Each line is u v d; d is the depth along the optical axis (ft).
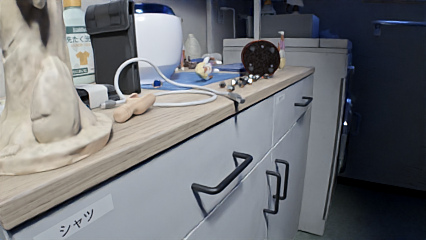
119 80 1.559
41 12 0.600
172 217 1.013
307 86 3.138
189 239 1.147
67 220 0.605
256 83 1.933
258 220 2.047
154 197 0.904
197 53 3.630
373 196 5.314
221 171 1.343
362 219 4.597
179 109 1.186
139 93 1.591
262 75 2.229
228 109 1.294
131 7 1.450
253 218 1.923
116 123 0.989
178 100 1.382
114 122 1.004
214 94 1.421
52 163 0.599
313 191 4.096
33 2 0.525
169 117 1.057
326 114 3.703
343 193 5.539
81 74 2.119
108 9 1.414
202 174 1.178
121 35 1.464
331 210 4.971
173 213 1.016
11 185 0.518
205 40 4.313
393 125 5.049
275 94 1.993
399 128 4.996
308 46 3.588
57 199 0.567
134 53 1.515
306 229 4.325
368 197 5.296
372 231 4.236
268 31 3.982
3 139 0.597
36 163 0.579
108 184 0.719
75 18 1.979
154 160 0.884
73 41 2.007
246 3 5.517
